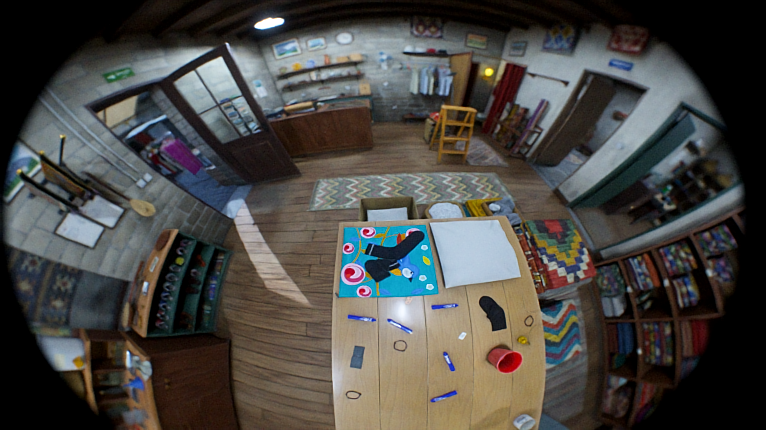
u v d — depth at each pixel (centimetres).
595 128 199.4
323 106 201.8
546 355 42.3
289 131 209.3
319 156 260.5
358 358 43.4
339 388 35.0
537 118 154.4
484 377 32.4
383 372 39.3
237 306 119.3
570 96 90.1
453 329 47.6
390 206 149.6
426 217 128.0
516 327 43.2
